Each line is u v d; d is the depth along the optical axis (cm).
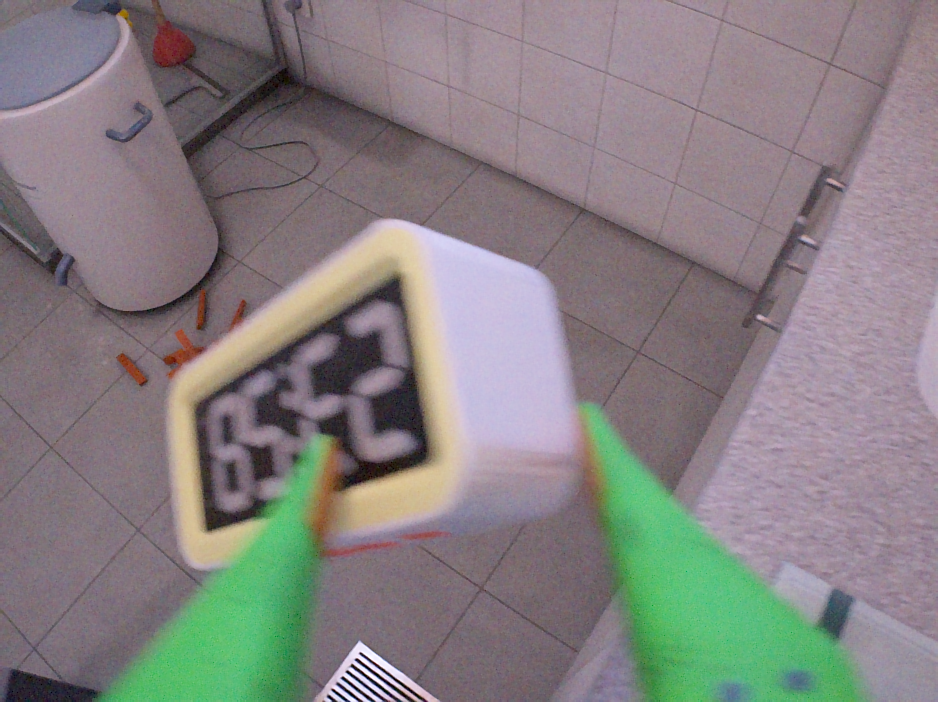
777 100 115.5
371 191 173.4
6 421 140.7
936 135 50.9
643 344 146.5
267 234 166.8
